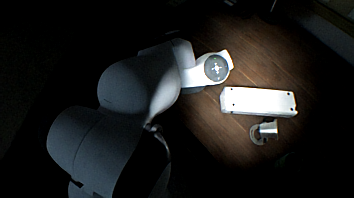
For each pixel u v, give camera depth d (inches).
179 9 40.49
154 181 7.73
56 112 11.29
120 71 9.57
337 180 15.15
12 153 87.31
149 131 8.67
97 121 9.88
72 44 95.31
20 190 78.69
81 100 80.91
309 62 22.20
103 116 10.29
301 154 20.12
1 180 84.89
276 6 27.73
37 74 98.26
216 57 14.52
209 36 34.87
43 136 11.43
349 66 16.83
